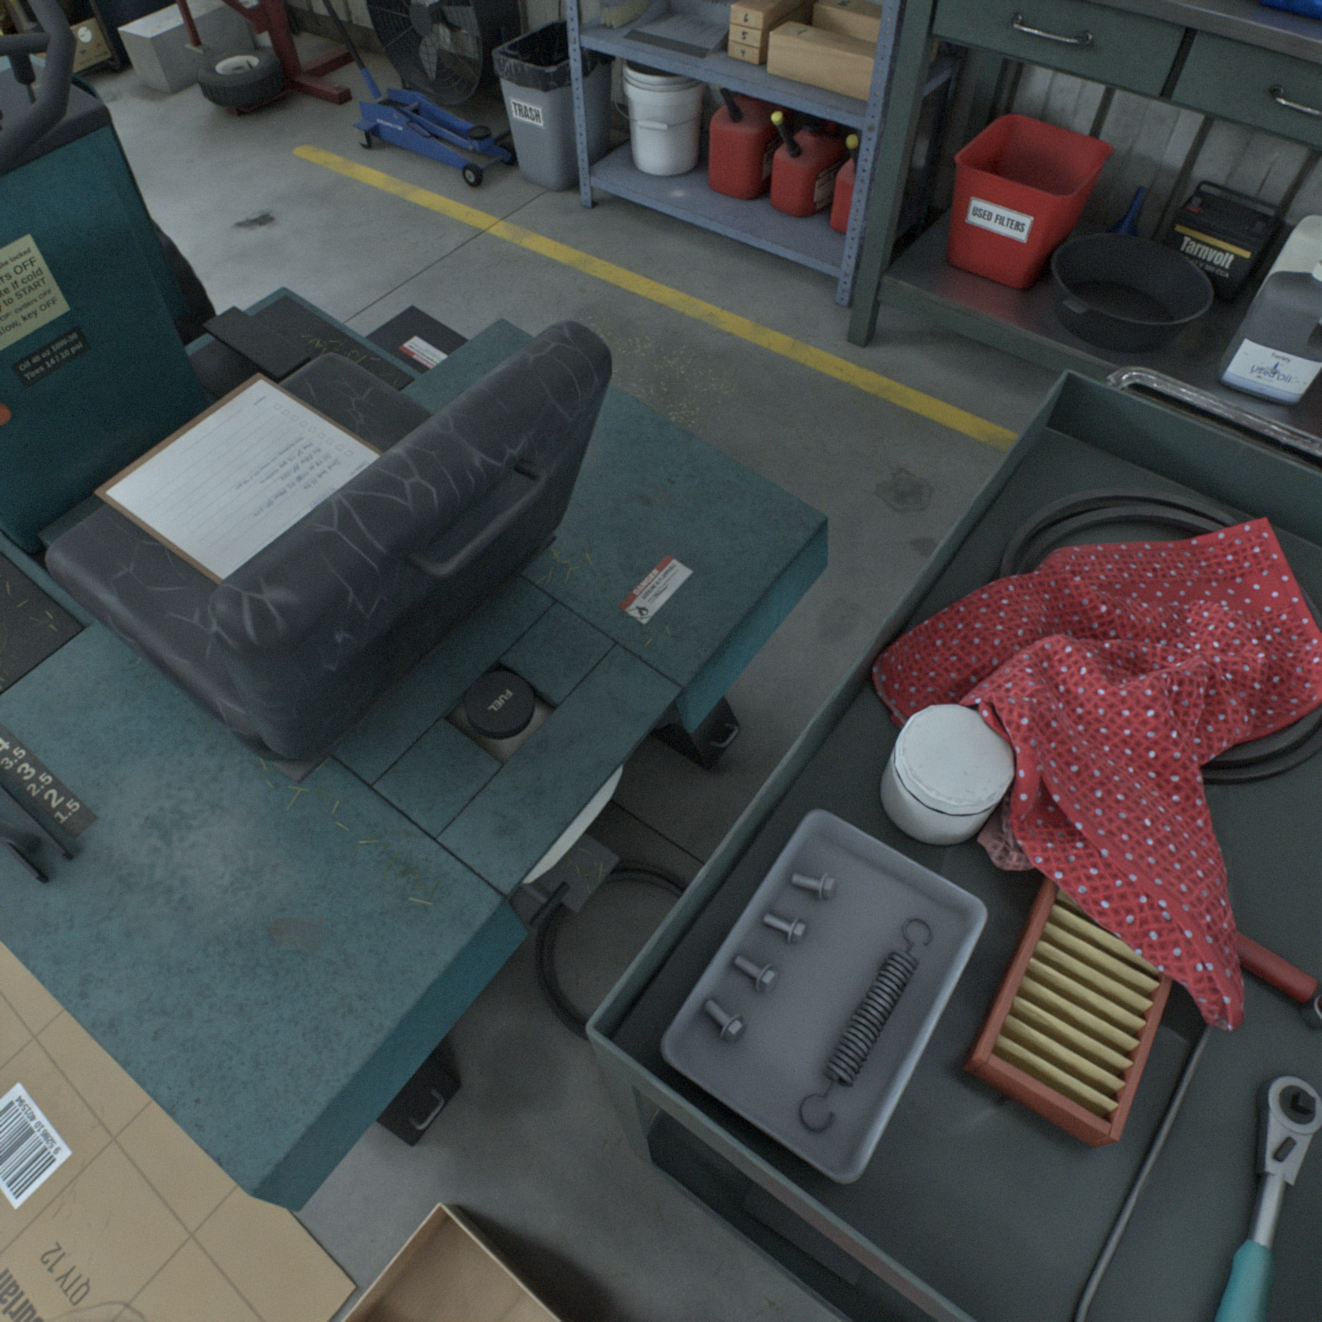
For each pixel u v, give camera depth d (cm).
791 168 225.1
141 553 88.4
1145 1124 50.4
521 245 246.4
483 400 67.8
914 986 55.0
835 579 176.3
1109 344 184.4
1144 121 195.5
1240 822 61.2
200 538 89.4
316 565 59.3
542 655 100.8
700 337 221.2
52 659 94.3
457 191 264.2
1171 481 80.2
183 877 84.5
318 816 89.0
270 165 276.5
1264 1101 50.1
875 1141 47.7
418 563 64.2
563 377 70.9
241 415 98.0
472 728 97.9
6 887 82.2
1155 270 194.2
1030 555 73.9
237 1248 112.5
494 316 227.3
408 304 231.0
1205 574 73.6
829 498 189.0
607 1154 119.3
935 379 211.3
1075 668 62.7
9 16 305.8
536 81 234.4
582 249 244.7
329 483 94.5
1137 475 80.8
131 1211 114.8
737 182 236.3
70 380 115.1
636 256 242.4
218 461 94.5
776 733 156.6
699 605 106.3
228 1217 114.5
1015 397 207.5
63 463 121.3
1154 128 195.1
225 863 85.6
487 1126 121.4
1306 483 72.6
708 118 262.7
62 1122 120.9
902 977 53.5
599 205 258.2
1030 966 53.4
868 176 199.4
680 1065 51.9
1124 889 52.8
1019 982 52.0
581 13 265.0
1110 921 52.6
